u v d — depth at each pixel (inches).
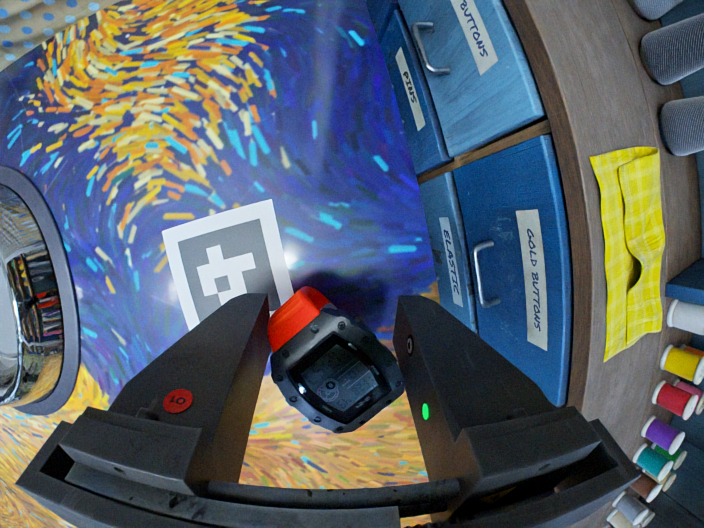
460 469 1.98
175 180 5.50
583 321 7.98
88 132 4.85
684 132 6.03
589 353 7.82
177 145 5.38
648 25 6.50
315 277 6.28
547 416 2.08
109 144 5.04
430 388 2.95
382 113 5.96
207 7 4.83
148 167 5.33
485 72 8.89
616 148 6.86
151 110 5.11
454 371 3.06
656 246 7.18
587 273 7.49
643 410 9.54
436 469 2.49
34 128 4.43
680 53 4.93
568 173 7.26
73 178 4.96
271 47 5.32
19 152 4.43
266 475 6.88
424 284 6.67
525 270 10.53
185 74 5.10
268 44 5.30
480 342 3.57
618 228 7.20
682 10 5.28
